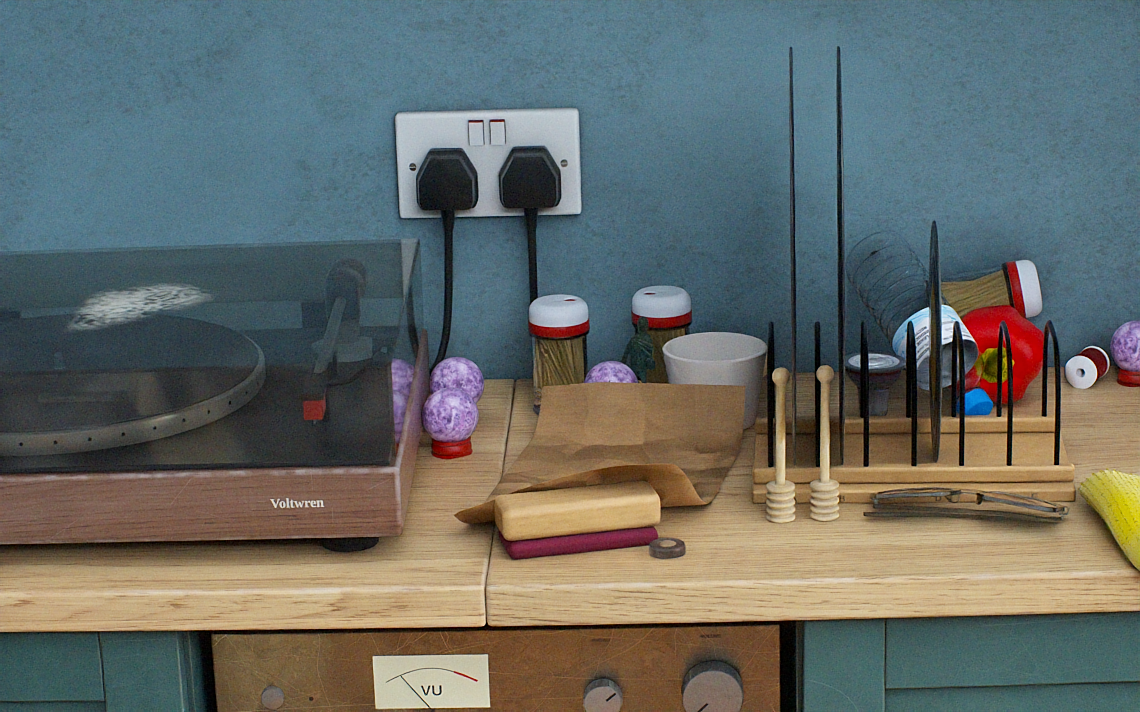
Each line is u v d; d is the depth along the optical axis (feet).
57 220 7.532
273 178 7.485
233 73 7.404
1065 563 6.179
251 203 7.507
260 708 6.512
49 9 7.364
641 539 6.354
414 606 6.181
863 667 6.262
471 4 7.337
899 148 7.422
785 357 7.597
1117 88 7.359
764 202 7.474
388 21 7.355
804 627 6.240
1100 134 7.397
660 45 7.357
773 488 6.465
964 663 6.255
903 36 7.334
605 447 7.027
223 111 7.435
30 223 7.536
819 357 6.613
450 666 6.467
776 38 7.344
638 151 7.441
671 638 6.436
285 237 7.532
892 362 7.073
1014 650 6.244
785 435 6.986
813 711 6.296
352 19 7.356
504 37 7.361
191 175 7.488
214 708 6.673
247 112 7.434
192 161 7.476
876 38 7.338
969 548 6.289
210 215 7.519
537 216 7.499
